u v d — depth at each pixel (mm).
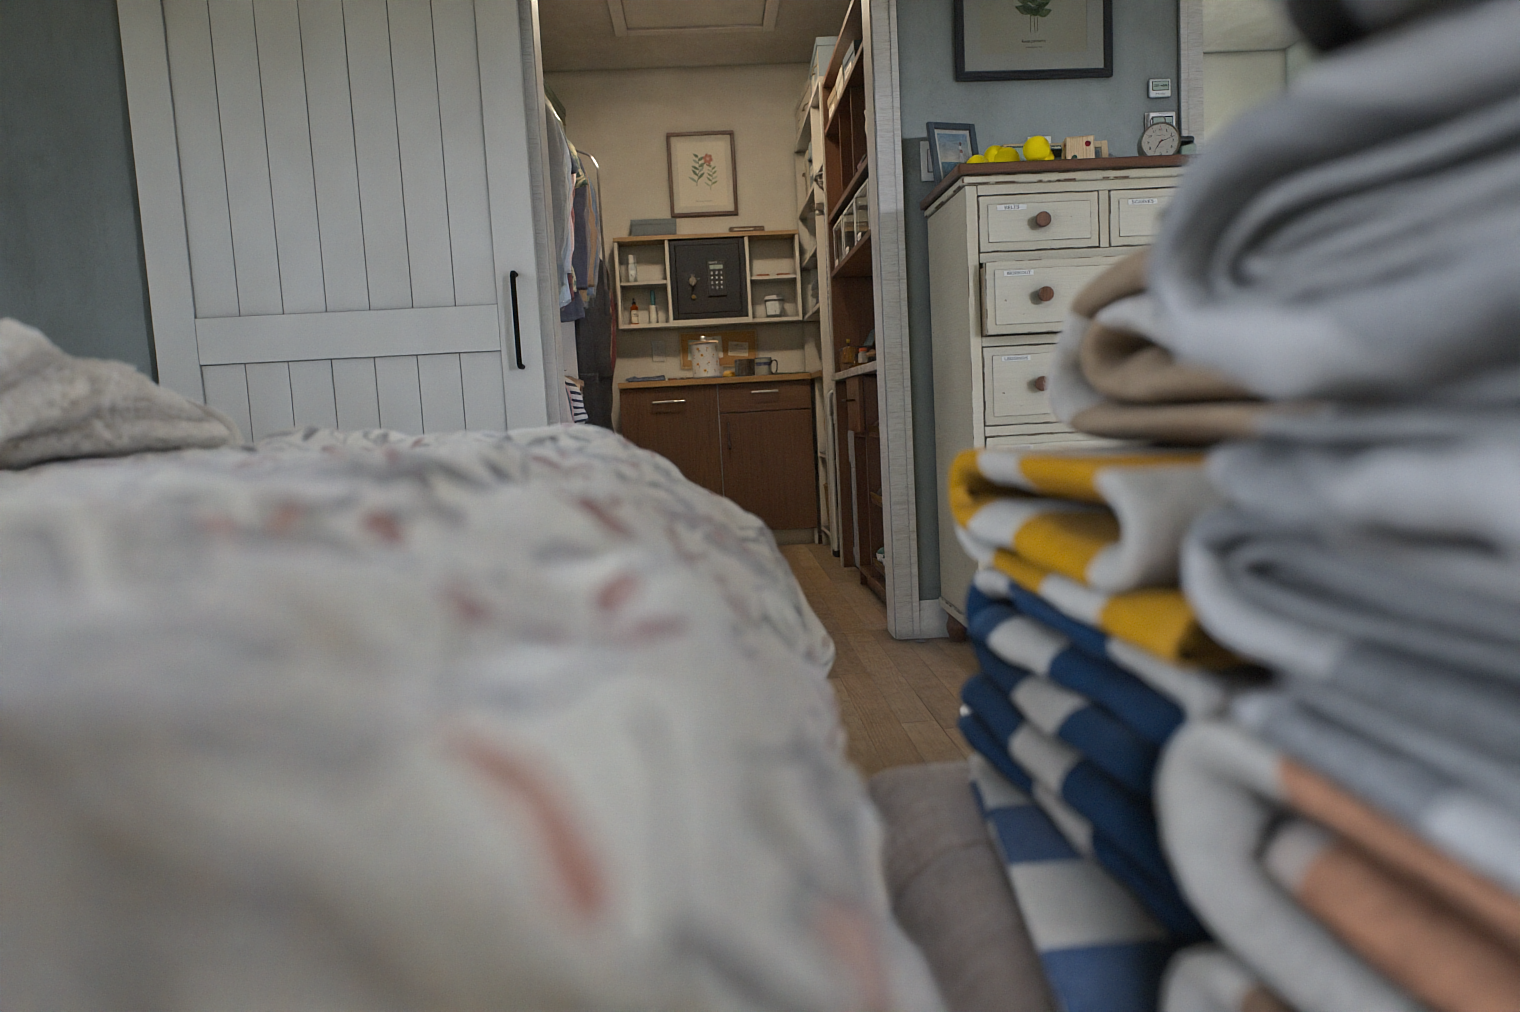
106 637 129
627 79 5280
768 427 5066
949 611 2817
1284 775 265
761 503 5101
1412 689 231
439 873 105
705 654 237
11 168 2714
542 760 131
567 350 4953
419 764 121
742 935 137
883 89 2814
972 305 2454
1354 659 251
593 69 5247
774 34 4895
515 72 2709
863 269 4027
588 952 119
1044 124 2862
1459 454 179
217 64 2673
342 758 117
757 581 541
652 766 139
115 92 2711
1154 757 398
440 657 180
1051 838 528
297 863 93
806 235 5379
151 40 2648
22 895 72
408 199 2733
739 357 5442
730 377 5012
